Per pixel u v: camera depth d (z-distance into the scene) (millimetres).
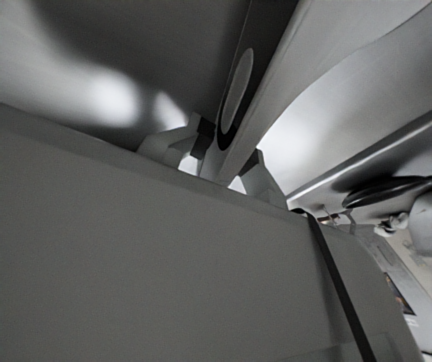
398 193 186
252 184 78
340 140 105
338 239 59
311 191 188
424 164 156
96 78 55
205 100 68
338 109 81
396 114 89
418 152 132
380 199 200
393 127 99
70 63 51
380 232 480
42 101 60
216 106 71
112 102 64
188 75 58
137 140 83
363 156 134
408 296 1439
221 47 52
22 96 58
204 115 74
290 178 148
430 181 152
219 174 63
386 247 1621
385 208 343
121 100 63
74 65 51
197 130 60
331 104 77
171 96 64
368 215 402
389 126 98
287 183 158
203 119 66
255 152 77
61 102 61
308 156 118
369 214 389
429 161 151
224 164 57
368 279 56
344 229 2018
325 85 68
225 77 60
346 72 64
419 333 1354
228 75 60
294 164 126
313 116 83
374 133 102
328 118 86
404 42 57
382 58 61
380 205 308
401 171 165
